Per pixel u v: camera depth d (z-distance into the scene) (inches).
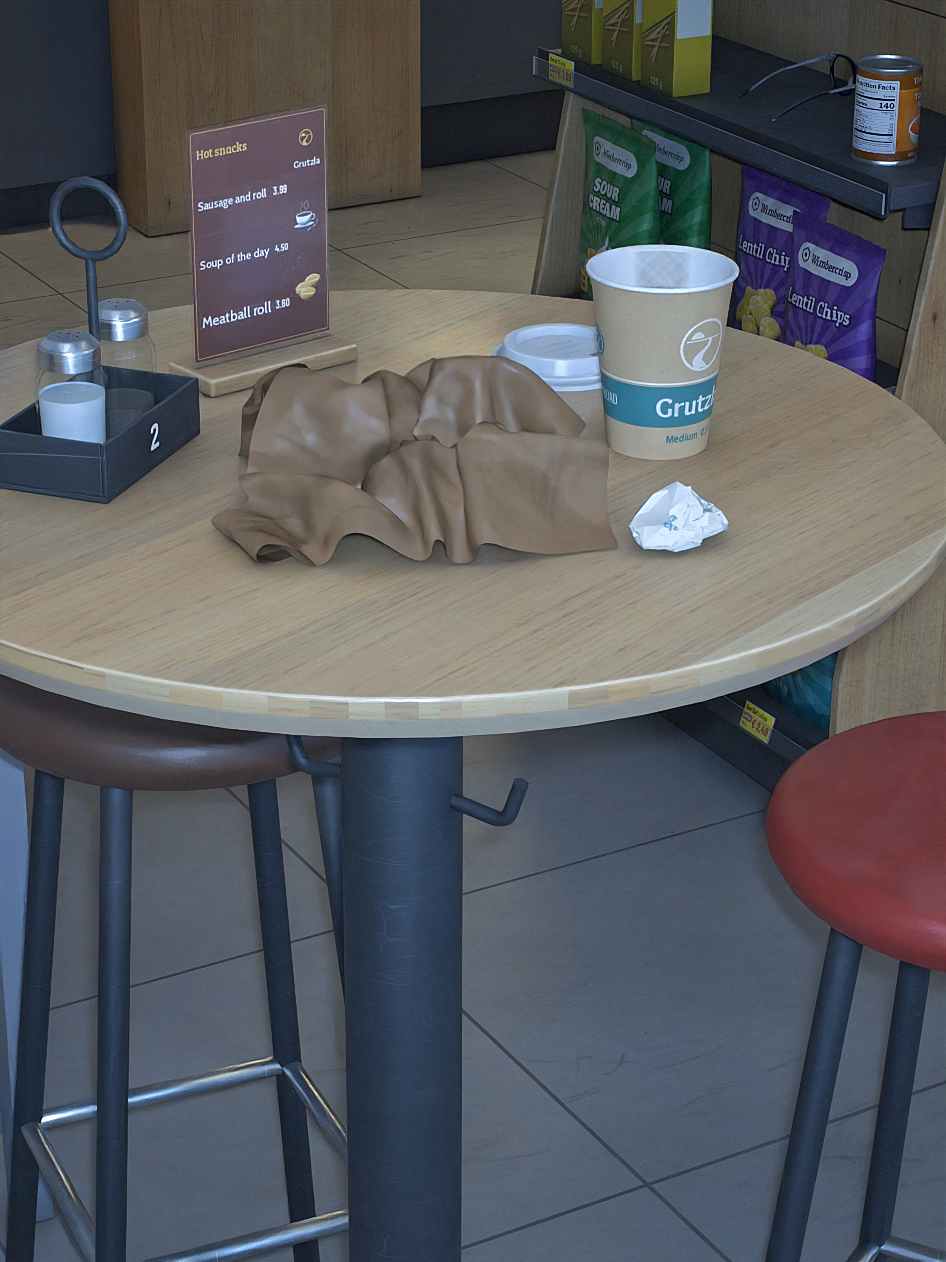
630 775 145.19
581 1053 121.73
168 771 82.34
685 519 61.68
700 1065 120.93
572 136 151.21
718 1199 112.24
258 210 70.96
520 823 140.47
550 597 59.73
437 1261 75.08
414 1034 71.94
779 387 71.67
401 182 240.36
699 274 67.71
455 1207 75.04
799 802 78.82
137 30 224.13
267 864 96.62
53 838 92.59
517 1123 116.95
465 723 55.80
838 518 63.77
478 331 75.58
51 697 84.54
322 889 134.44
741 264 141.13
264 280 71.78
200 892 134.13
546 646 57.50
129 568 61.03
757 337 75.23
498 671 56.42
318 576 60.68
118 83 229.63
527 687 55.76
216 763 82.44
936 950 73.41
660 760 146.73
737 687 57.98
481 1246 109.42
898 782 79.59
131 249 227.81
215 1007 124.94
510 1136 116.11
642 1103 118.31
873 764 80.62
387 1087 72.60
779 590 60.11
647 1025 123.77
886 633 133.04
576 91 145.07
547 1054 121.65
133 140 229.30
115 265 223.90
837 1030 79.34
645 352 65.70
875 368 130.90
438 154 250.23
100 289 218.29
